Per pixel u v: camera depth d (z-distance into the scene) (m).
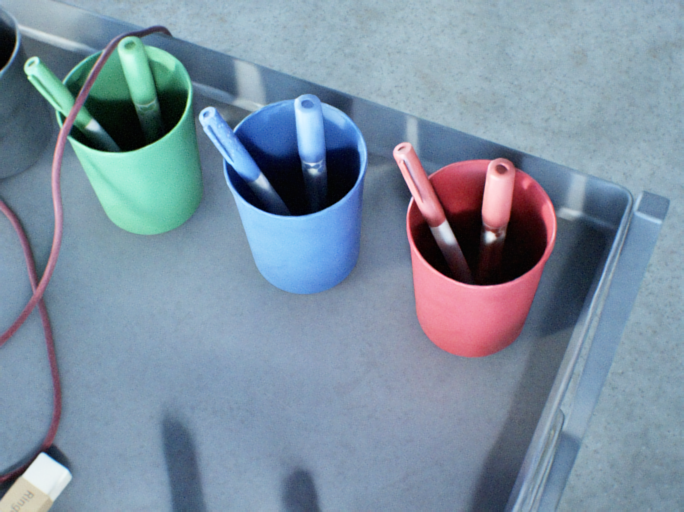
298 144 0.707
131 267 0.791
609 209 0.778
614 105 1.845
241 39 1.936
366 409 0.735
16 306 0.779
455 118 1.842
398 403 0.736
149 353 0.759
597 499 1.533
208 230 0.803
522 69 1.886
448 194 0.714
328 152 0.755
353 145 0.724
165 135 0.779
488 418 0.729
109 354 0.760
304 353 0.755
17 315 0.776
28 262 0.790
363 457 0.719
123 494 0.713
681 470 1.548
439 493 0.706
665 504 1.526
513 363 0.747
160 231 0.798
